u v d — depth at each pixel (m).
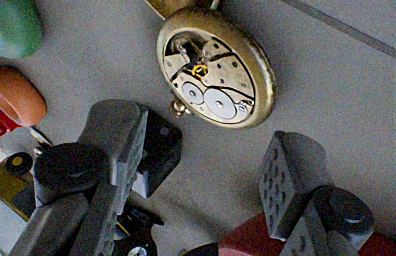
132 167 0.075
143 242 0.301
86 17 0.160
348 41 0.092
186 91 0.131
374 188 0.124
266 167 0.087
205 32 0.105
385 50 0.088
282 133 0.086
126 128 0.072
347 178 0.129
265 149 0.147
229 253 0.155
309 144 0.082
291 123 0.127
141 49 0.152
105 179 0.062
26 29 0.175
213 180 0.197
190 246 0.318
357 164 0.121
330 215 0.064
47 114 0.304
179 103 0.142
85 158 0.061
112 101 0.080
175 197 0.253
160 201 0.281
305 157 0.077
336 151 0.123
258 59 0.101
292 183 0.071
